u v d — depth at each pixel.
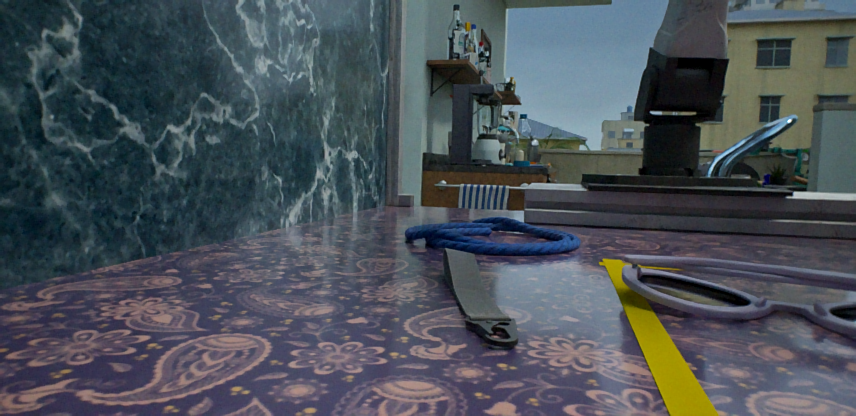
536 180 2.663
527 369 0.172
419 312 0.235
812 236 0.552
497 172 2.706
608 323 0.226
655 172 0.632
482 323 0.207
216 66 0.402
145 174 0.337
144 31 0.330
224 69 0.412
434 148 3.046
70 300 0.236
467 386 0.157
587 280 0.312
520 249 0.389
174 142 0.361
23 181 0.259
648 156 0.645
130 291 0.255
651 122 0.645
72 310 0.221
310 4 0.547
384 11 0.773
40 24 0.264
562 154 5.983
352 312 0.232
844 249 0.469
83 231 0.293
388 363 0.174
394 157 0.815
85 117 0.292
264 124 0.472
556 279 0.312
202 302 0.240
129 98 0.321
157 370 0.162
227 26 0.413
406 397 0.149
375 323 0.217
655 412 0.143
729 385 0.163
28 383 0.150
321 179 0.592
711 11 0.566
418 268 0.334
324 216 0.604
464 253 0.306
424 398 0.148
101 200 0.304
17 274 0.258
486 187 2.647
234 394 0.147
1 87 0.247
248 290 0.265
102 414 0.133
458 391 0.154
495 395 0.152
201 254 0.360
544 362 0.179
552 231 0.487
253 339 0.193
